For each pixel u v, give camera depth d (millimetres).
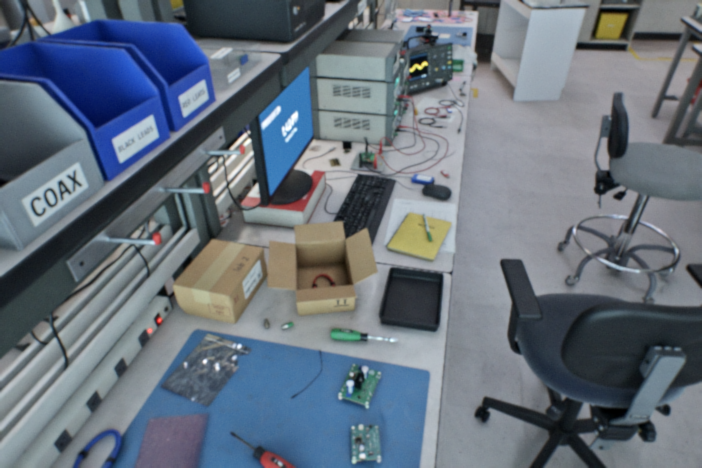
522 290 1336
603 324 1110
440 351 1126
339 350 1132
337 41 2030
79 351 1058
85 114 730
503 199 3198
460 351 2147
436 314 1220
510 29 4935
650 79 5111
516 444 1789
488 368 2070
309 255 1361
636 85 4970
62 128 557
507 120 4290
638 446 1784
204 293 1166
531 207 3114
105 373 1036
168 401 1024
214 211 1486
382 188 1718
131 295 1208
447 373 2051
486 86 5036
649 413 1230
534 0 4392
